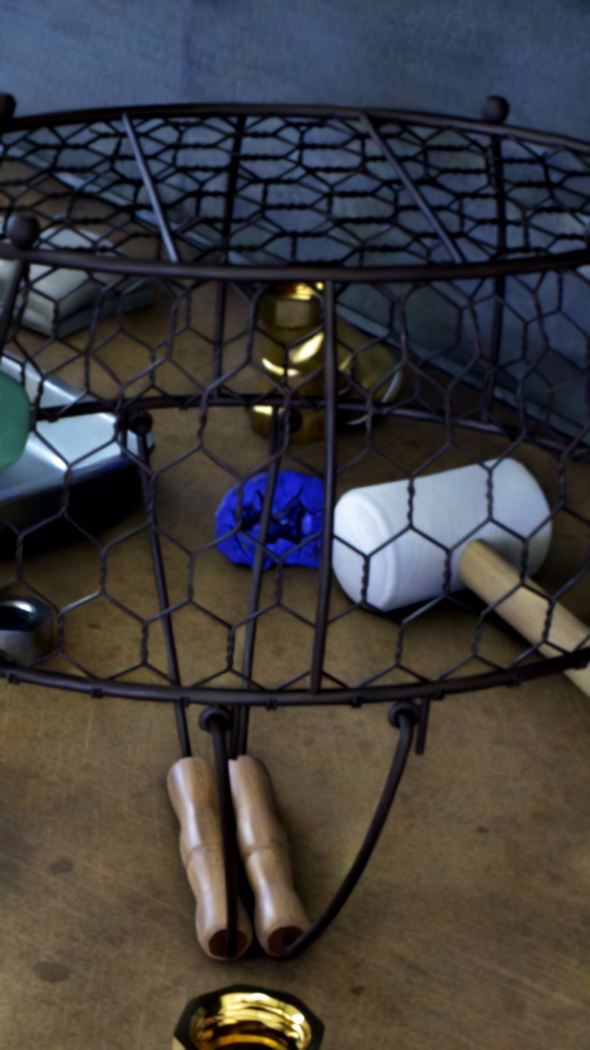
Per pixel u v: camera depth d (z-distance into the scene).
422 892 0.770
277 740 0.851
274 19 1.194
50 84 1.406
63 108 1.403
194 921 0.754
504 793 0.823
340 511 0.928
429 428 1.098
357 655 0.907
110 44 1.335
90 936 0.746
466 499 0.920
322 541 0.583
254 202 0.624
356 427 1.097
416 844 0.794
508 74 1.057
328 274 0.565
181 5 1.261
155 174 0.712
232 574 0.963
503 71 1.059
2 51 1.442
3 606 0.906
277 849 0.760
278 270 0.564
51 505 0.963
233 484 1.039
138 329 1.200
